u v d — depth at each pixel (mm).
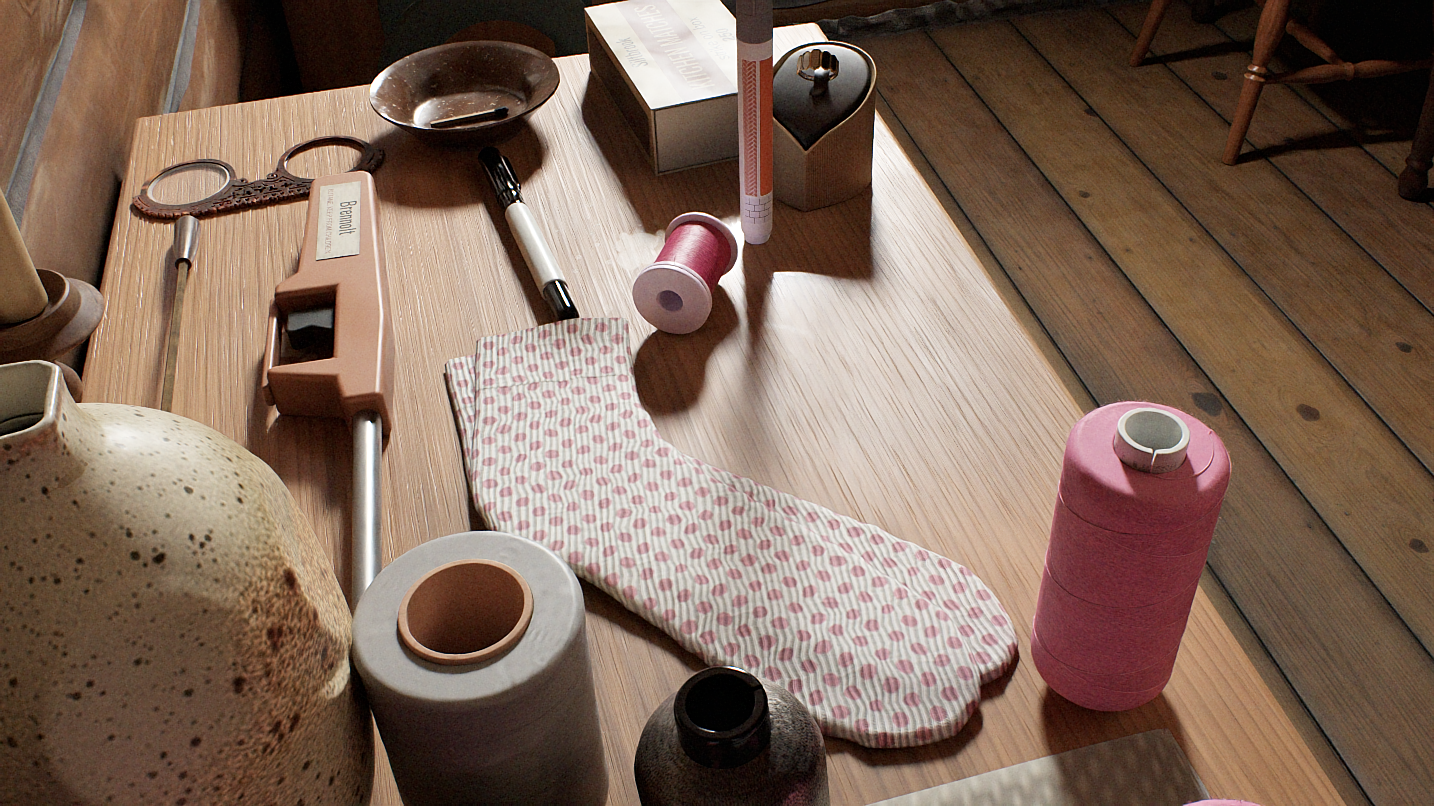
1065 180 2279
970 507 469
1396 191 2220
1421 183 2170
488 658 320
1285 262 2075
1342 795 1362
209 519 281
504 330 556
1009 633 420
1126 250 2114
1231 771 383
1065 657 385
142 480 275
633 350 543
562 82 722
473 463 486
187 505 279
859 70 605
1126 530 344
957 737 396
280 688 288
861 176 620
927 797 377
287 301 547
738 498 465
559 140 674
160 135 695
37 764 261
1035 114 2456
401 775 342
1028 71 2584
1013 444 492
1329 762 1392
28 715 258
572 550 449
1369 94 2477
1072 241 2139
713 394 520
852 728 395
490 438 494
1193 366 1892
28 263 331
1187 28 2707
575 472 478
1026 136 2396
